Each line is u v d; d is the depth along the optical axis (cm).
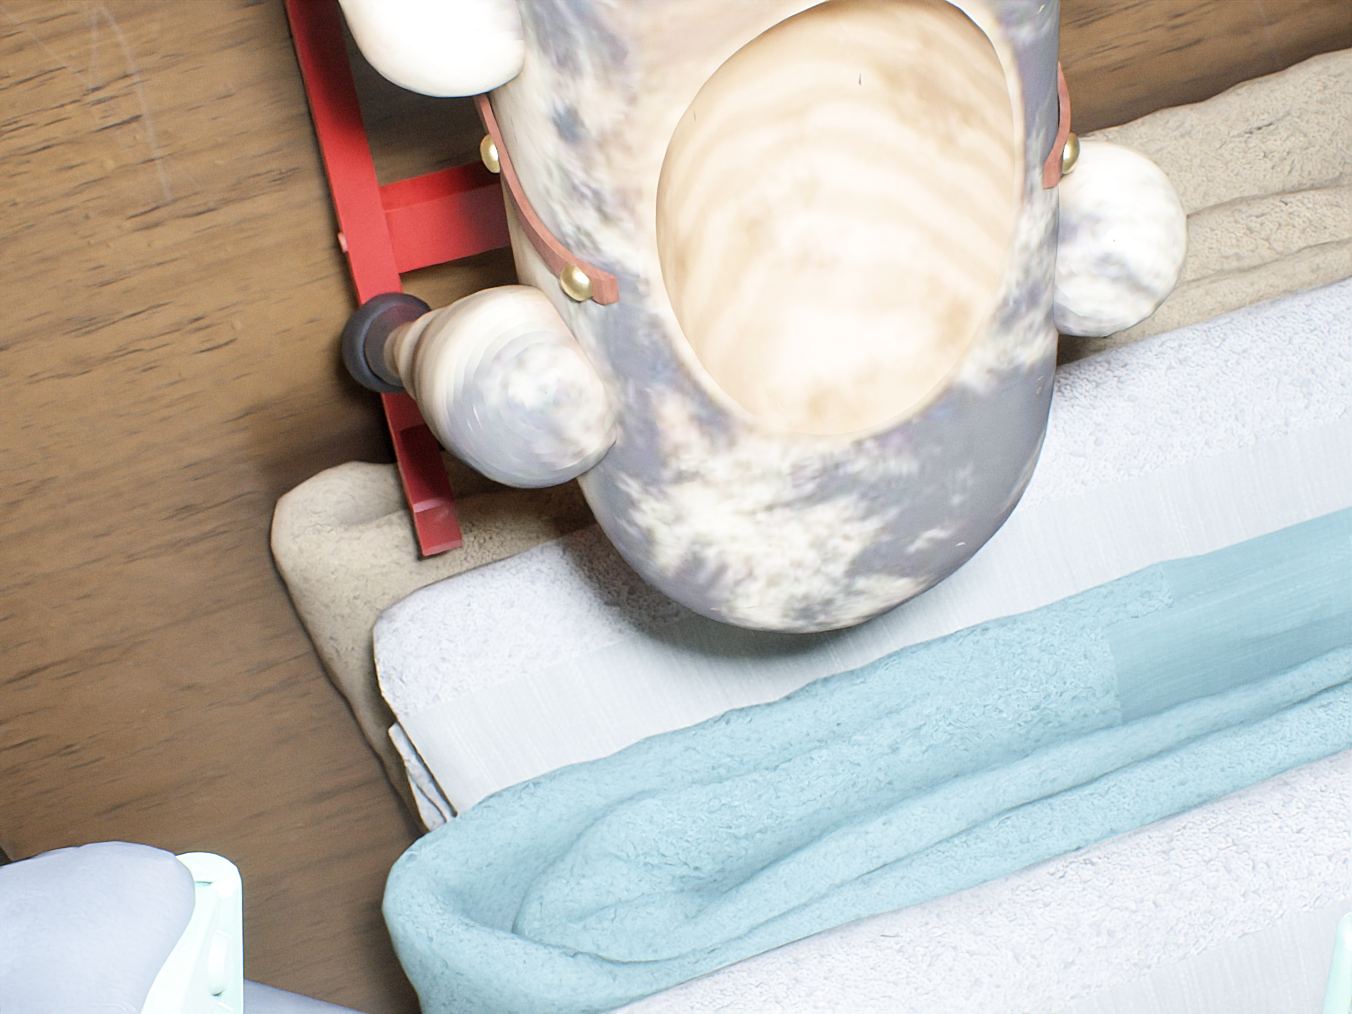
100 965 12.8
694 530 30.9
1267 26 52.9
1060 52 51.7
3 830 63.1
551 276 29.4
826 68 29.5
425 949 48.8
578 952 48.7
